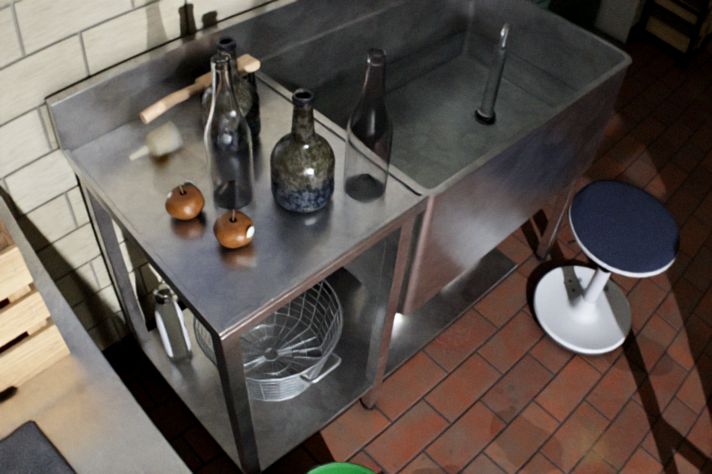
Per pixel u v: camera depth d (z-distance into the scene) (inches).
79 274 59.93
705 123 114.47
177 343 64.13
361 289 74.76
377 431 69.78
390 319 58.32
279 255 42.70
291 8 56.95
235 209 45.36
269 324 70.64
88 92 46.97
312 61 62.71
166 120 51.92
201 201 43.77
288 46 59.76
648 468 66.34
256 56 57.66
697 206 97.62
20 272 28.52
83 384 33.26
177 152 49.24
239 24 53.85
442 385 74.10
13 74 42.68
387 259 52.36
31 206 51.06
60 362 34.06
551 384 74.44
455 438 69.43
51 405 32.15
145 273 67.04
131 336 71.50
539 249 86.74
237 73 46.07
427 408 71.96
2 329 29.54
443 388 73.82
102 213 52.97
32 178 49.53
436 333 71.04
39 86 45.07
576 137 63.55
